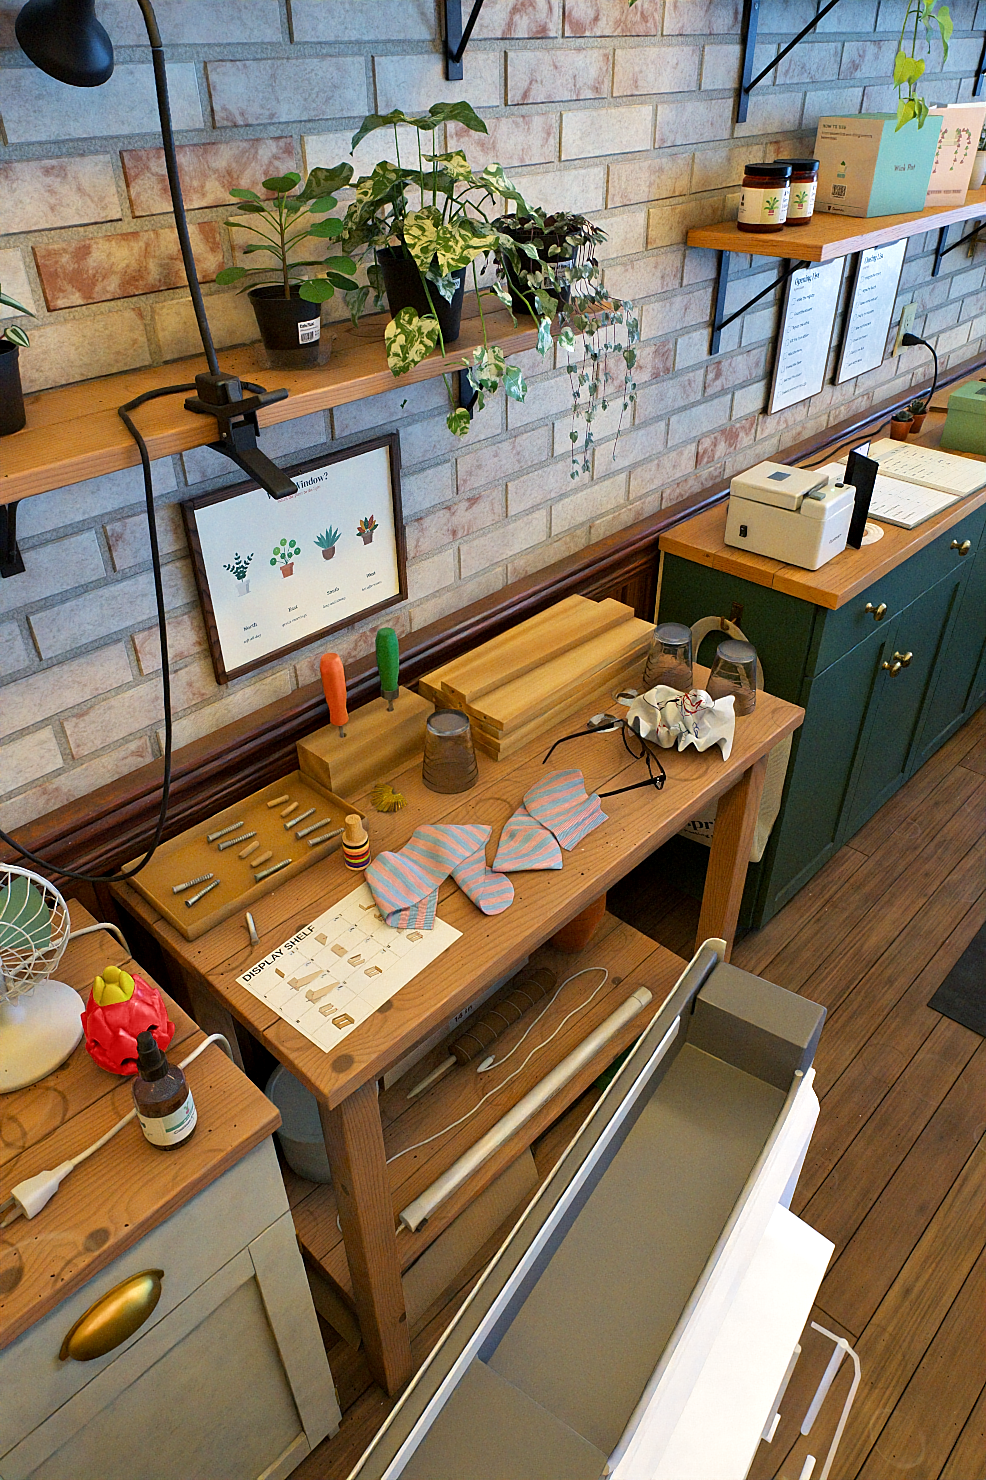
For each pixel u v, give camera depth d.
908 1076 1.889
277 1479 1.289
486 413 1.408
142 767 1.217
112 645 1.120
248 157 1.009
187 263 0.820
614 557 1.745
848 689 1.909
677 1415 0.308
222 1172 0.907
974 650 2.498
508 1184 1.667
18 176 0.866
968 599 2.240
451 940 1.106
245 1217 0.985
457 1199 1.498
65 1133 0.918
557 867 1.195
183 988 1.277
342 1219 1.212
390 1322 1.344
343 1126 1.050
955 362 2.609
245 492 1.153
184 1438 1.088
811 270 1.870
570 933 1.835
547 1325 0.311
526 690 1.411
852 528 1.734
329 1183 1.524
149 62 0.907
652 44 1.358
